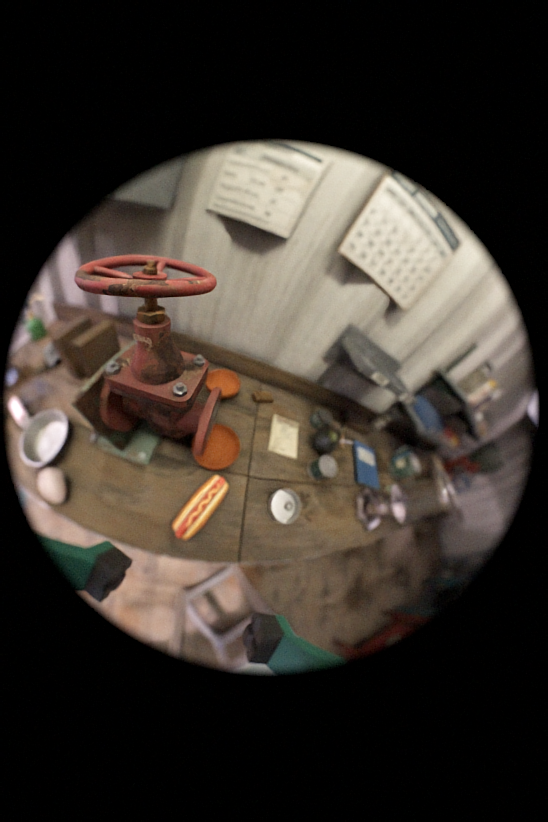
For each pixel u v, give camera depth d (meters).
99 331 0.233
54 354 0.254
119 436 0.244
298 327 0.498
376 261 0.277
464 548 1.051
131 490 0.240
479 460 1.280
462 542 1.150
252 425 0.482
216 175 0.139
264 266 0.341
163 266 0.119
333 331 0.472
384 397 0.726
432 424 0.520
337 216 0.214
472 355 0.434
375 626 0.572
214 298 0.416
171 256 0.306
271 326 0.471
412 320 0.399
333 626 0.582
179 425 0.255
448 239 0.154
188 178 0.139
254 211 0.217
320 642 0.469
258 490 0.366
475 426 0.491
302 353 0.575
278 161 0.115
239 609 0.575
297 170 0.131
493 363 0.416
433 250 0.199
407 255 0.239
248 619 0.495
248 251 0.318
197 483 0.315
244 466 0.391
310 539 0.332
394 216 0.172
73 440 0.217
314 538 0.336
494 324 0.281
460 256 0.181
